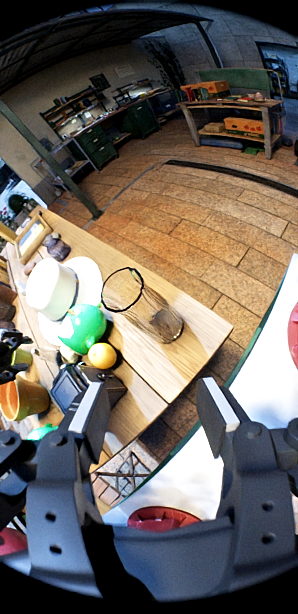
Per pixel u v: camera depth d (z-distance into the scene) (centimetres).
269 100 89.0
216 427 5.8
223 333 37.1
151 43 114.0
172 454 79.3
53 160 130.1
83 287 55.6
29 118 159.0
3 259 94.1
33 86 109.3
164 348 40.6
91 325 40.4
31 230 94.5
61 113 182.9
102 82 177.1
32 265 72.8
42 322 58.8
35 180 250.4
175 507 23.8
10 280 82.2
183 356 38.4
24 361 51.4
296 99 238.1
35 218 97.7
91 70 140.8
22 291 59.7
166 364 39.1
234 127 158.9
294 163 134.7
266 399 28.6
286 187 128.6
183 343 39.5
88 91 169.9
